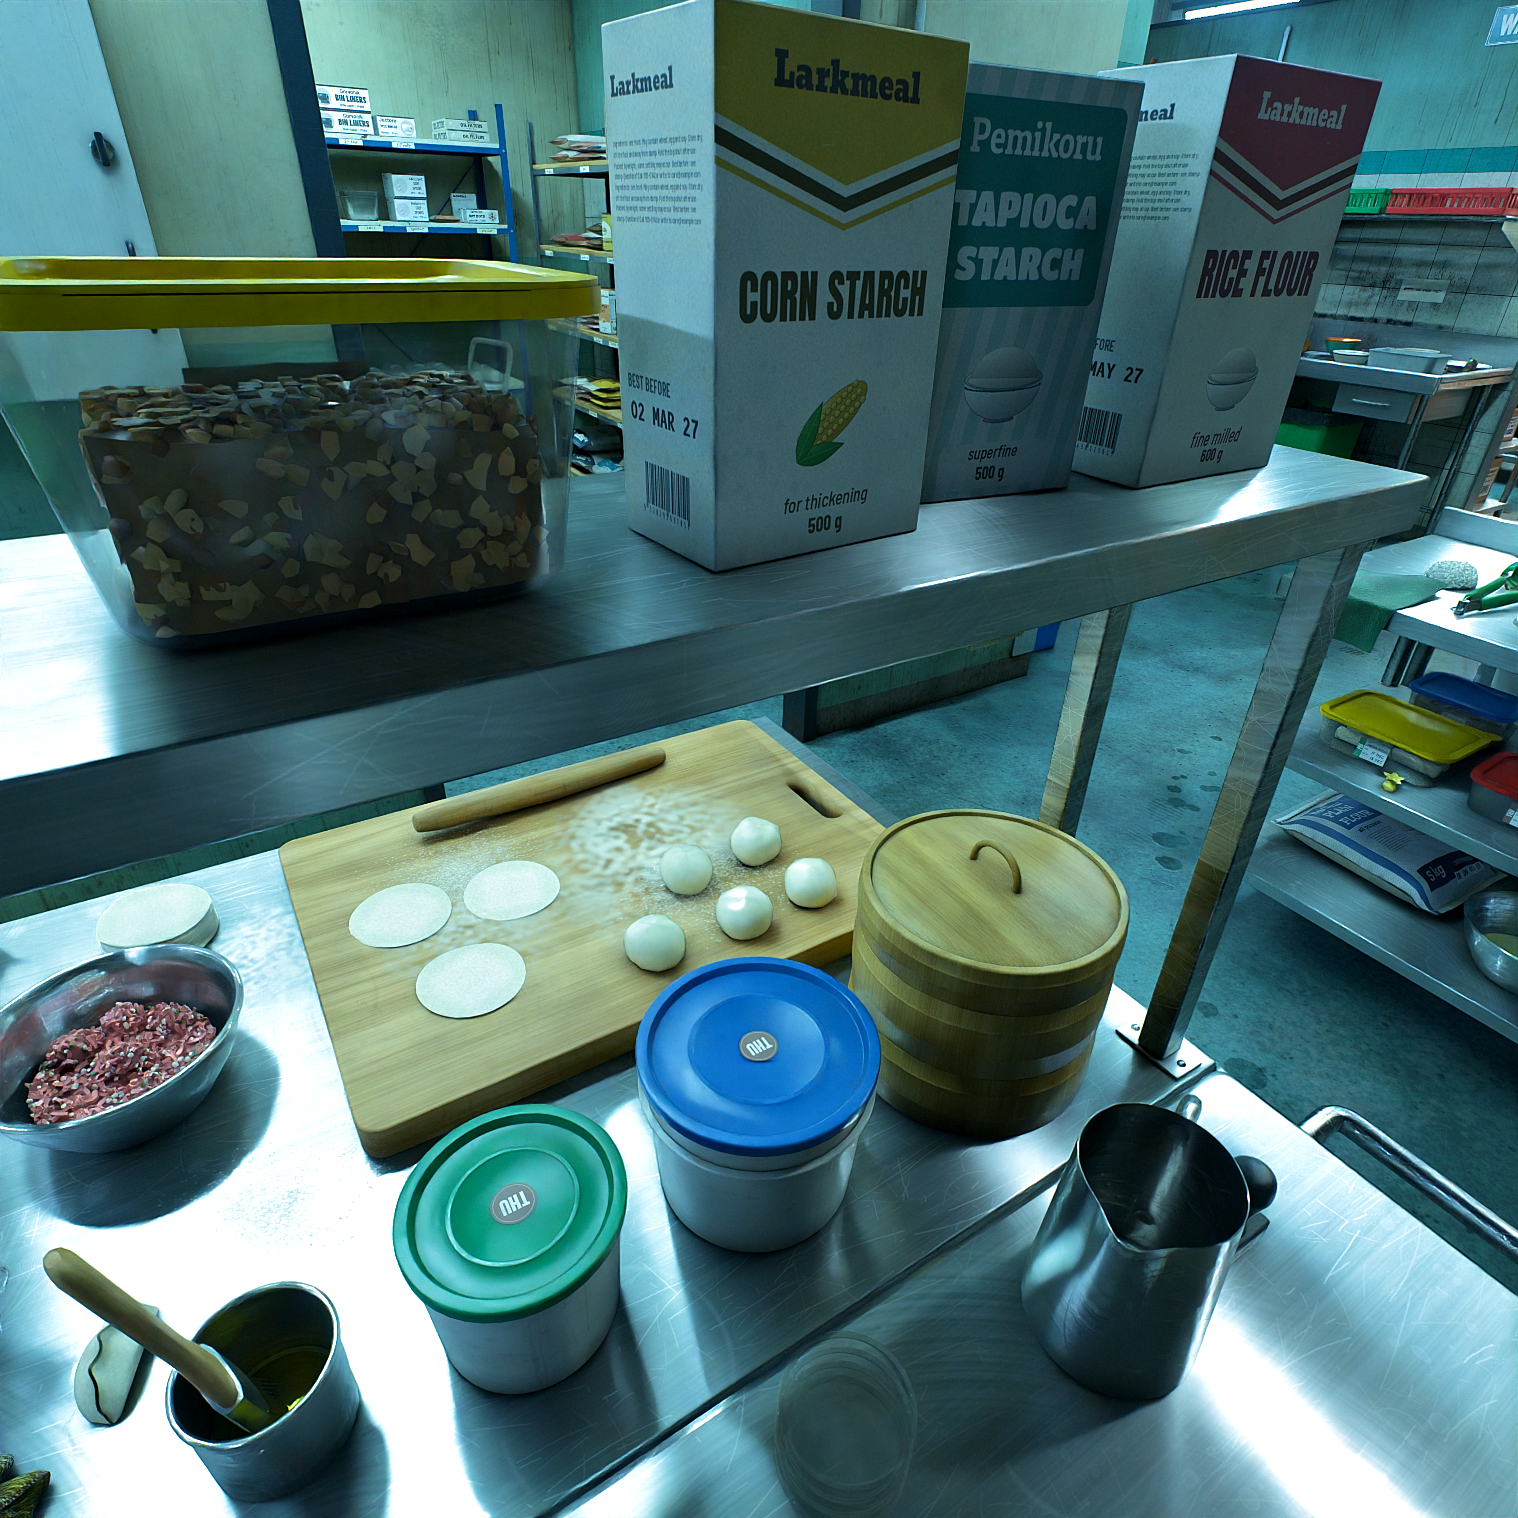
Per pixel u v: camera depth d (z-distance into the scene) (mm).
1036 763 2806
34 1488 459
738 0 246
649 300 307
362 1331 536
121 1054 646
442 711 244
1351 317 4910
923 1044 633
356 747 235
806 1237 587
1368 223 4736
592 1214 499
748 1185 536
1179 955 679
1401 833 1994
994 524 387
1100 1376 463
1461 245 4434
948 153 306
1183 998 687
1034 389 408
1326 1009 1945
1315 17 4703
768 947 784
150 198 1505
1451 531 2020
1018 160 354
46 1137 579
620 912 818
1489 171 4276
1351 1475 444
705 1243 587
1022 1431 456
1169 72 382
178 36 1438
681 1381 517
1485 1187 1589
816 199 284
